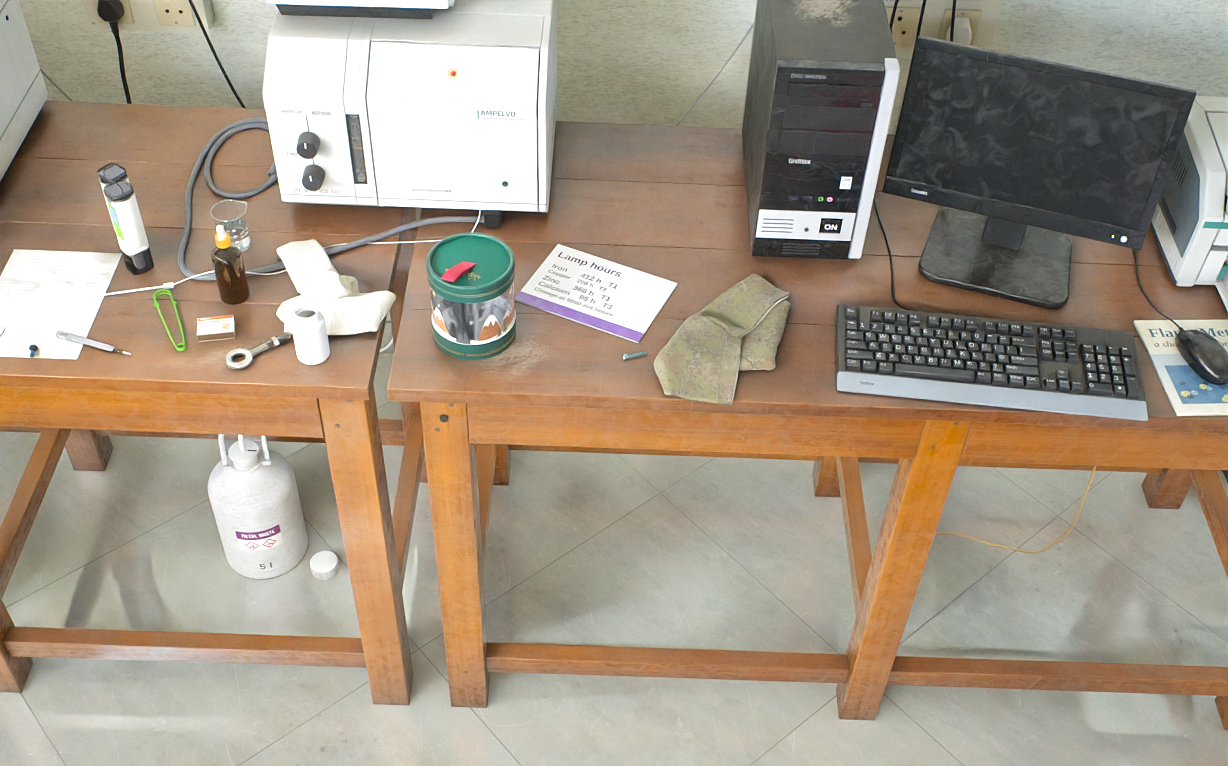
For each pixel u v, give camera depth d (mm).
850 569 2621
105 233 2135
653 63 2679
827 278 2126
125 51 2676
